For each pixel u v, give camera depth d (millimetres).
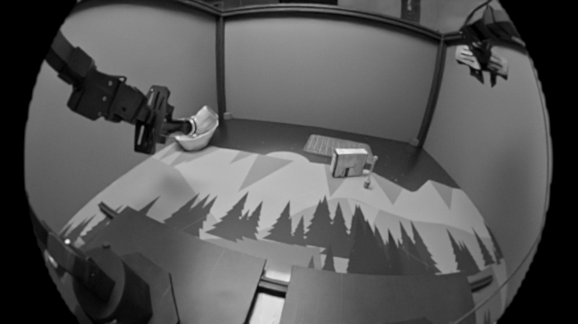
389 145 858
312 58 838
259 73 929
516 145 242
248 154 667
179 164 570
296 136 861
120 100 176
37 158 116
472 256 261
